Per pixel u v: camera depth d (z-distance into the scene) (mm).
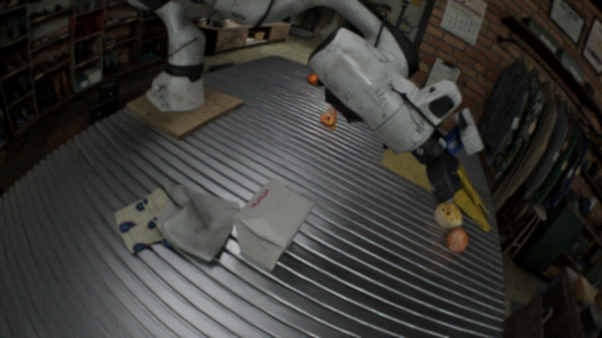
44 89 1526
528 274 1538
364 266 474
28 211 291
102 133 563
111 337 231
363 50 274
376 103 288
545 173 961
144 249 370
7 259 177
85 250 314
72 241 320
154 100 689
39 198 324
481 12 1145
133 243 368
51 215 318
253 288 393
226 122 740
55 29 1251
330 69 289
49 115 1592
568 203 1061
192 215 403
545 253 1358
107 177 455
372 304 400
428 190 719
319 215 544
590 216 1096
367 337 347
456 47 1429
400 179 724
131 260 345
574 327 215
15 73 851
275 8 256
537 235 1425
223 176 577
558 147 840
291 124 807
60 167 415
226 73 1030
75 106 1846
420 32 1497
